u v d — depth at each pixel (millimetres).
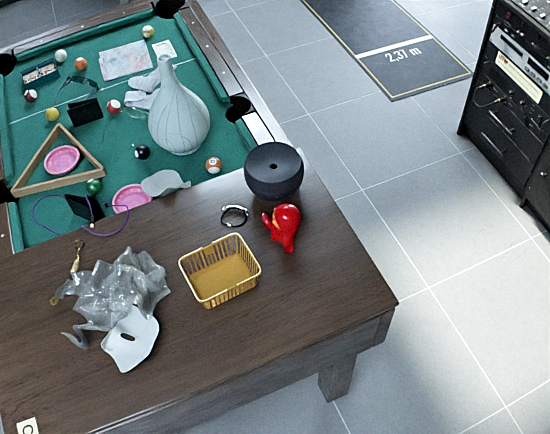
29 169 1655
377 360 2074
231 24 3428
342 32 3321
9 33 3578
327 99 2953
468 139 2744
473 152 2690
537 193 2285
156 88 1890
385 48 3211
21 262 1394
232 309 1293
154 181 1599
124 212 1478
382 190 2564
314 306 1289
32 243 1515
